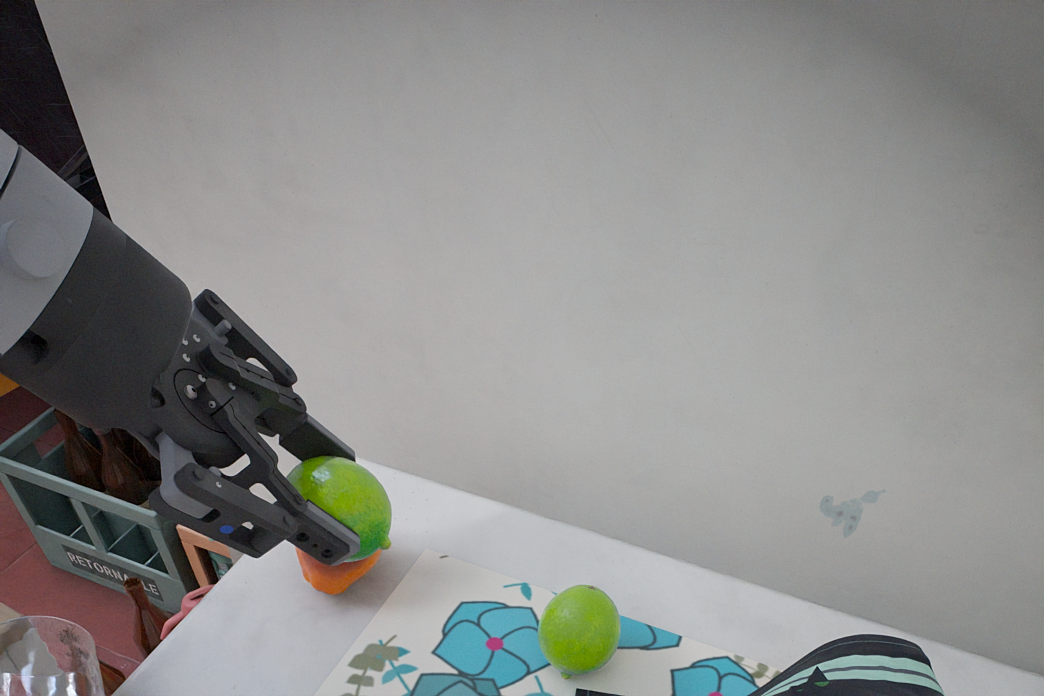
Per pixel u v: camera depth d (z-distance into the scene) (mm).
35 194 304
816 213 513
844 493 644
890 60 446
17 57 892
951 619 687
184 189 697
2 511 1944
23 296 309
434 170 595
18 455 1666
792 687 509
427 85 555
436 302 674
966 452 582
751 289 562
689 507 716
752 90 481
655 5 471
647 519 745
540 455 744
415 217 627
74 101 679
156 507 356
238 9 570
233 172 665
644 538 763
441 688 580
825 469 636
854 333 555
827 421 608
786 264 542
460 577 641
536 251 607
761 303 566
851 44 448
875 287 530
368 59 558
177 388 366
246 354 434
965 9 419
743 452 655
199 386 373
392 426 794
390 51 549
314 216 663
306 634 609
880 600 703
